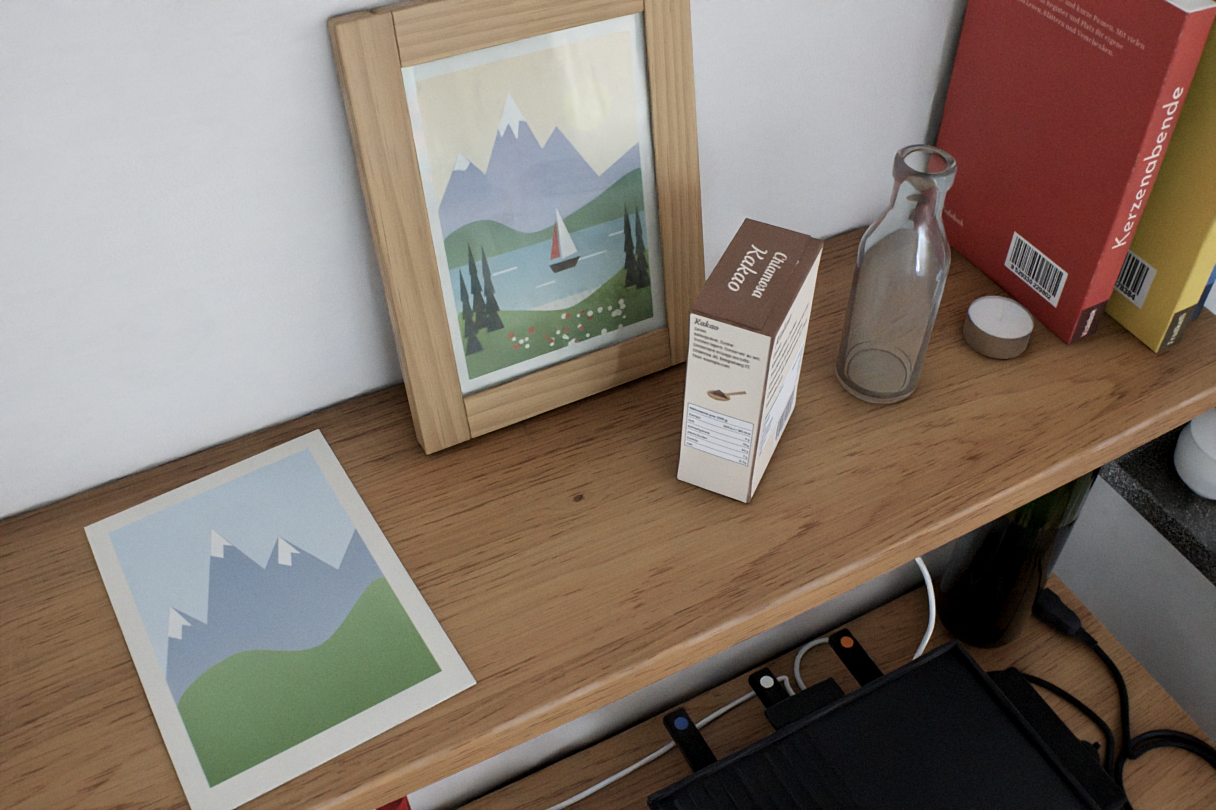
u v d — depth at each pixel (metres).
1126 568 1.195
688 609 0.507
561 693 0.476
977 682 0.932
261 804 0.436
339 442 0.580
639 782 0.959
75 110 0.435
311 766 0.447
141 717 0.463
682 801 0.857
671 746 0.980
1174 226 0.592
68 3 0.408
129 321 0.510
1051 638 1.064
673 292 0.595
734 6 0.562
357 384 0.603
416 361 0.541
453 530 0.539
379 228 0.501
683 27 0.526
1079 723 0.997
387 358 0.601
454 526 0.541
